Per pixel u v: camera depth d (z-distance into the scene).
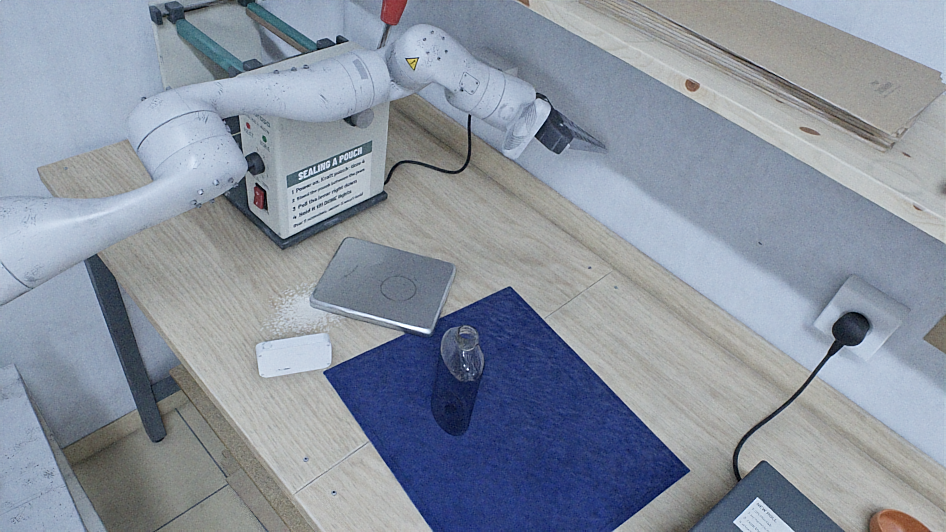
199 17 1.140
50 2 1.053
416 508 0.830
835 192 0.876
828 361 0.988
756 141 0.925
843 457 0.983
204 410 1.641
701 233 1.054
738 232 1.006
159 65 1.145
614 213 1.166
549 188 1.244
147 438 1.797
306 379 0.940
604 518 0.854
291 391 0.923
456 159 1.368
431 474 0.861
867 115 0.603
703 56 0.691
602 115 1.095
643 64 0.696
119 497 1.673
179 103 0.653
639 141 1.065
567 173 1.205
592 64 1.066
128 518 1.640
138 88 1.246
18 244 0.603
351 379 0.946
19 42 1.055
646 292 1.172
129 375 1.564
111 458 1.741
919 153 0.628
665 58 0.688
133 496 1.680
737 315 1.071
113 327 1.443
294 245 1.124
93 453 1.740
